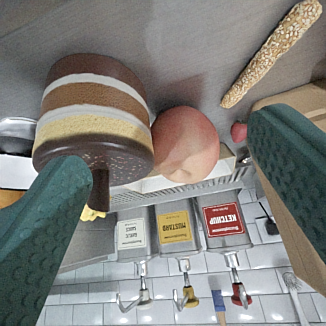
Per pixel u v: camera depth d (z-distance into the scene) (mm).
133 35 111
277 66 148
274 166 51
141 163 120
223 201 483
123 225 548
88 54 116
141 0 95
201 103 179
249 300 431
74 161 71
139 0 95
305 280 171
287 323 521
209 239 463
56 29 102
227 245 444
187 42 119
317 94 165
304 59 145
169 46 120
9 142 132
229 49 128
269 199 221
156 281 664
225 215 469
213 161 159
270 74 156
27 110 157
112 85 111
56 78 111
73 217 64
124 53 121
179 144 144
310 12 99
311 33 125
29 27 99
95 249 529
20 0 161
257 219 626
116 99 108
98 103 101
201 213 496
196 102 177
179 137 143
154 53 123
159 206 534
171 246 484
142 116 124
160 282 659
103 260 566
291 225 169
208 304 592
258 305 553
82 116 95
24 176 201
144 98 140
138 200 533
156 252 541
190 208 516
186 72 142
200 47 124
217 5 102
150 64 131
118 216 565
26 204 51
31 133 161
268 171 56
